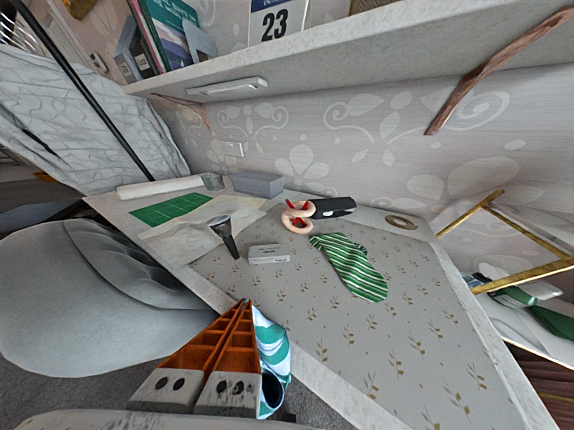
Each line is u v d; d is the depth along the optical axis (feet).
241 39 1.354
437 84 0.977
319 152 1.665
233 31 1.346
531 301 1.132
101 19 1.991
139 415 0.165
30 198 5.693
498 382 0.488
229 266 0.882
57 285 0.572
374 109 1.208
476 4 0.455
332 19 1.021
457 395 0.461
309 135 1.600
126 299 0.603
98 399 1.504
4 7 1.259
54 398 1.501
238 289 0.753
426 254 1.025
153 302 0.653
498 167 1.075
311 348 0.552
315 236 1.111
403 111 1.133
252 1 0.879
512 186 1.100
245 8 1.207
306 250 1.026
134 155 2.079
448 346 0.570
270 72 0.970
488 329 0.626
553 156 0.932
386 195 1.600
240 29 1.311
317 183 1.944
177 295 0.775
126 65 1.466
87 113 1.800
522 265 1.387
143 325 0.605
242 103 1.751
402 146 1.270
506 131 0.960
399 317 0.658
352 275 0.825
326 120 1.429
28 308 0.508
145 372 1.682
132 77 1.535
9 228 2.174
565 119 0.836
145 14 1.066
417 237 1.203
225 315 0.361
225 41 1.429
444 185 1.297
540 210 1.012
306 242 1.103
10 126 1.441
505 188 1.125
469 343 0.581
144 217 1.341
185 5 1.154
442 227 1.524
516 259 1.381
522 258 1.353
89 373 0.507
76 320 0.508
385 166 1.429
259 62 0.843
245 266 0.885
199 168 3.220
